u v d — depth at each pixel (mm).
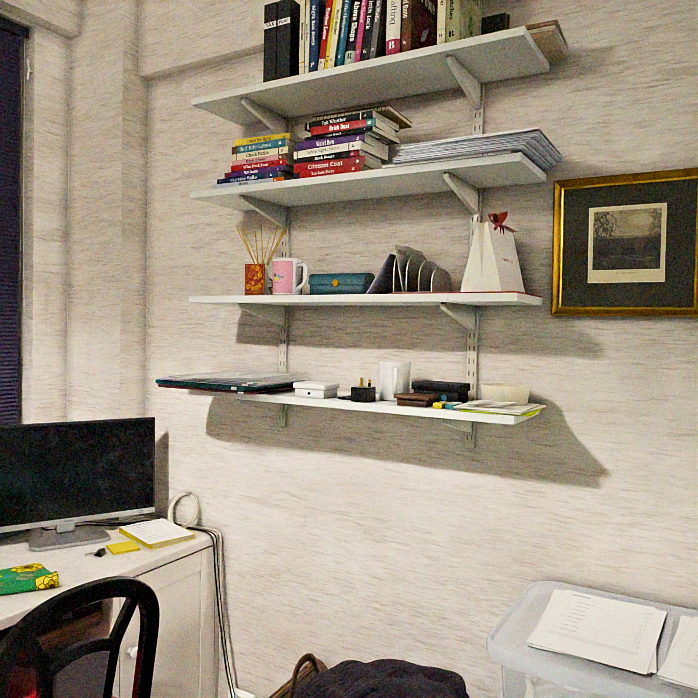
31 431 1874
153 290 2181
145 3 2112
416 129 1683
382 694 1404
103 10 2120
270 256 1835
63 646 1805
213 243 2042
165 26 2068
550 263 1518
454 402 1468
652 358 1411
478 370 1612
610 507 1461
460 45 1379
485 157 1356
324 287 1624
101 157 2137
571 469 1503
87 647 1304
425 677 1479
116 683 1711
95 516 1980
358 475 1792
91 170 2164
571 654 1173
